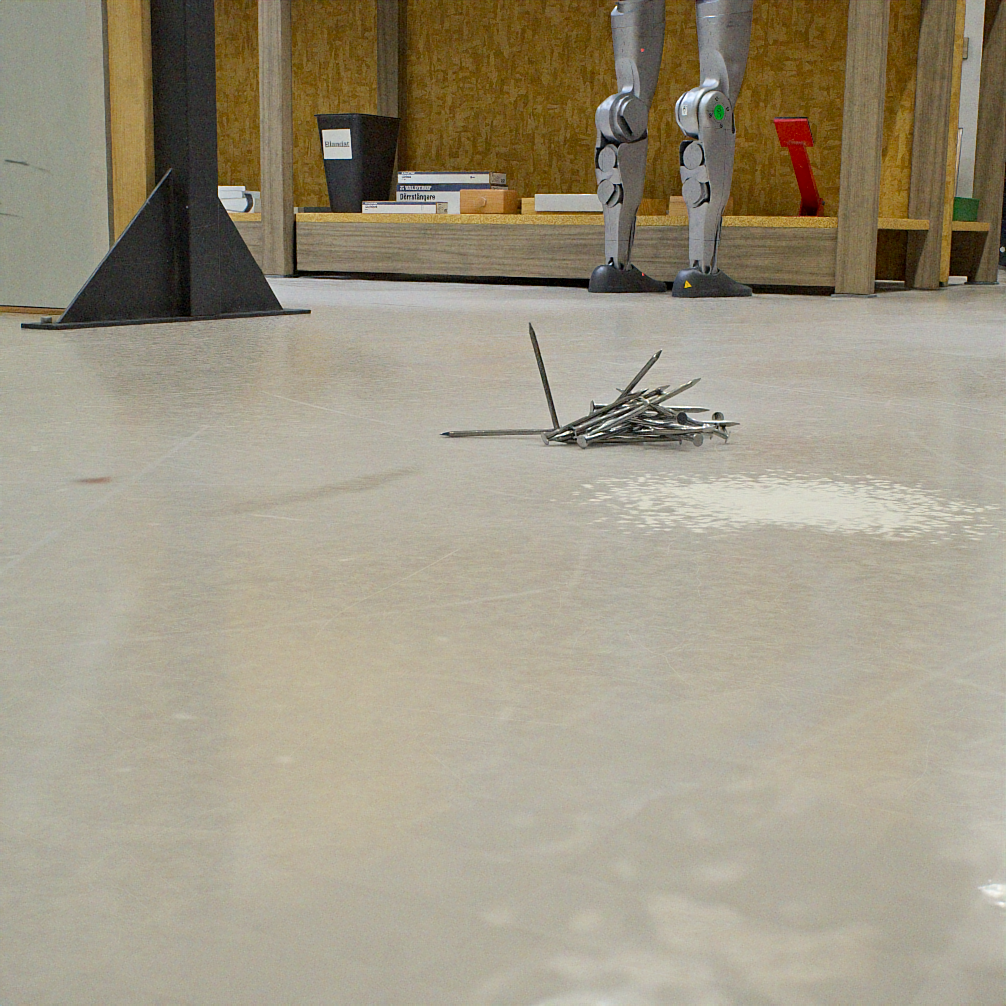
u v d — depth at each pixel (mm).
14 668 437
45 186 2117
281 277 3806
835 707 411
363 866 305
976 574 575
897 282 4110
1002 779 358
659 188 3860
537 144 4014
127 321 1933
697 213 2979
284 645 465
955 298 3109
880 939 276
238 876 299
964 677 441
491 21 4029
